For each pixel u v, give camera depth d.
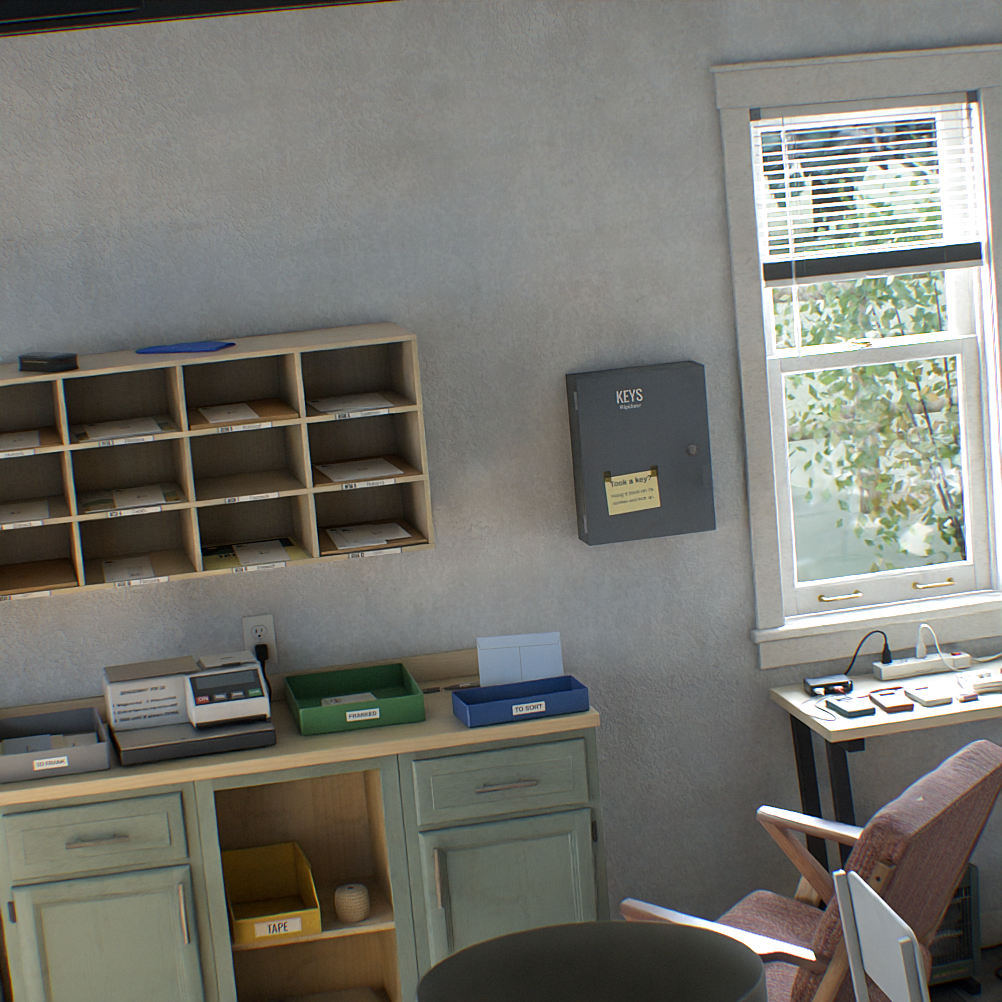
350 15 5.908
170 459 5.963
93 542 5.954
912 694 6.083
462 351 6.074
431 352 6.059
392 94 5.954
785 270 6.211
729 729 6.344
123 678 5.713
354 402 5.825
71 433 5.768
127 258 5.885
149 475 5.958
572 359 6.131
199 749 5.642
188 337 5.939
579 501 6.141
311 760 5.624
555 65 6.021
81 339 5.890
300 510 5.882
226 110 5.882
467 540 6.142
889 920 4.487
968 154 6.279
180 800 5.606
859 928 4.729
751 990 2.167
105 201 5.856
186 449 5.654
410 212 6.002
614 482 6.091
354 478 5.751
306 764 5.623
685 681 6.303
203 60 5.855
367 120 5.951
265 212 5.934
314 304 5.987
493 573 6.166
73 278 5.866
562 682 5.883
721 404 6.221
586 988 2.385
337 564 6.086
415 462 5.849
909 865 5.068
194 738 5.639
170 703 5.766
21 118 5.790
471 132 6.004
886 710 5.991
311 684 6.063
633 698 6.282
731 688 6.330
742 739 6.355
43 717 5.887
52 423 5.896
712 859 6.385
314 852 6.167
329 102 5.927
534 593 6.194
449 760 5.715
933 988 6.321
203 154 5.886
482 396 6.099
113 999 5.643
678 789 6.340
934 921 5.585
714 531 6.263
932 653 6.426
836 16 6.142
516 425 6.126
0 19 3.660
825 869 6.303
